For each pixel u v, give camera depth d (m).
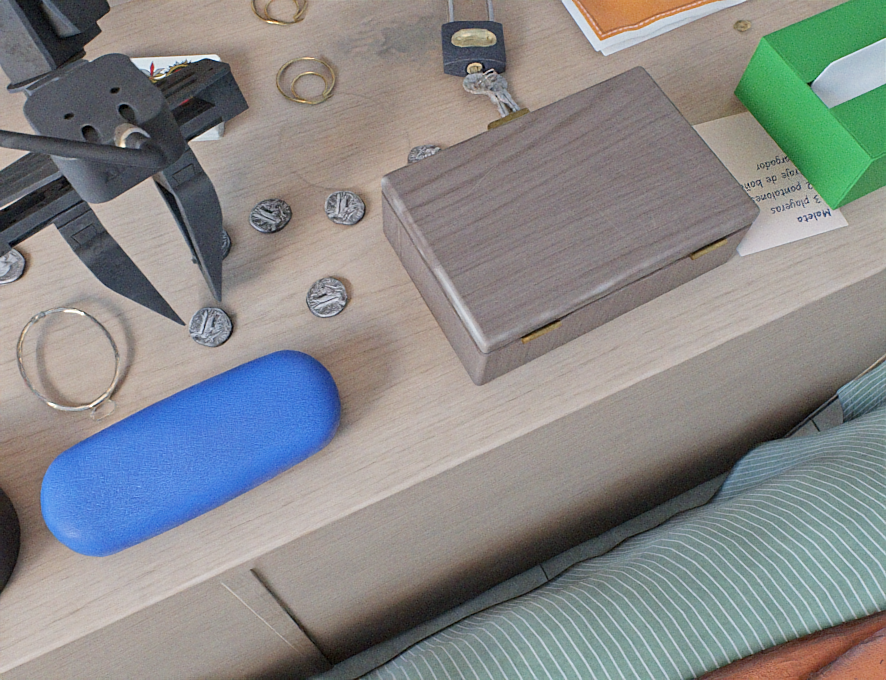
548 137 0.482
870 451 0.701
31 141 0.269
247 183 0.532
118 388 0.471
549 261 0.447
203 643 0.590
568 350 0.487
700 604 0.611
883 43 0.512
